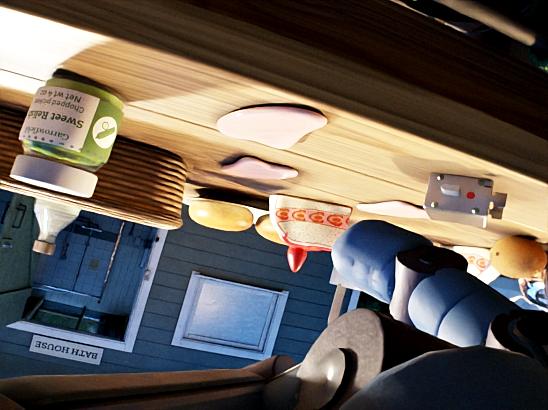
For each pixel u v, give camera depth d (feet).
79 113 0.965
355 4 1.085
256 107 0.922
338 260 0.402
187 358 13.798
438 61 1.140
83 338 12.953
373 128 0.905
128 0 0.757
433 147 0.930
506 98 1.197
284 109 0.878
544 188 1.013
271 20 1.019
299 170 1.446
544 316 0.265
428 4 2.997
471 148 0.932
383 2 1.108
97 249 22.831
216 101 0.961
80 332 13.095
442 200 1.087
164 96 1.003
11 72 1.068
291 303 14.853
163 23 0.771
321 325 15.088
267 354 14.458
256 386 0.179
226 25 0.803
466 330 0.276
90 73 0.950
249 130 1.048
